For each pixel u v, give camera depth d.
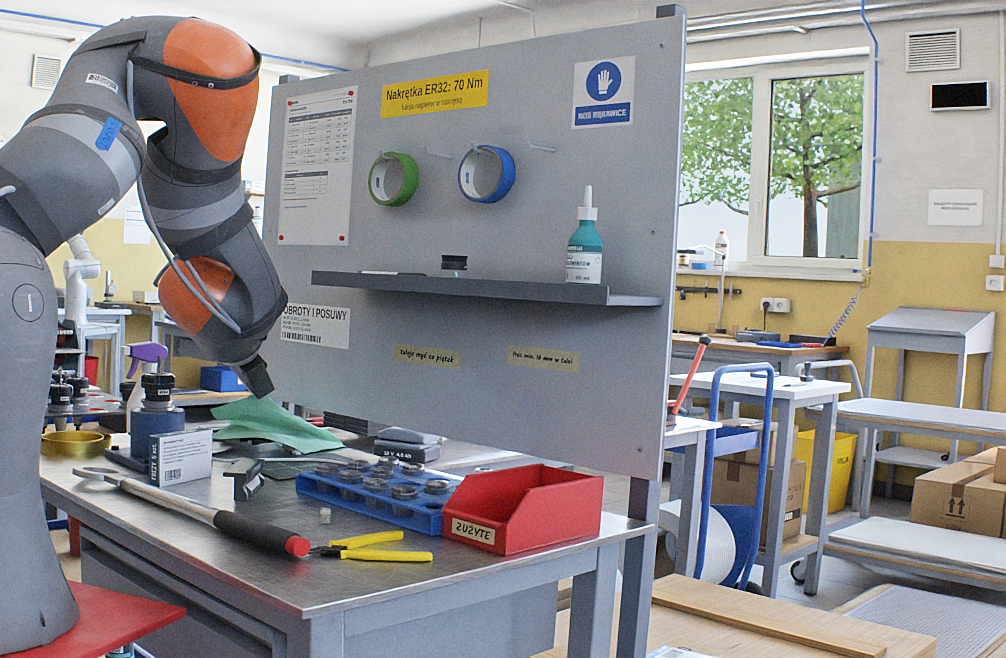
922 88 5.006
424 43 7.680
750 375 3.557
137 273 6.887
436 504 1.179
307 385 1.728
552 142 1.345
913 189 5.055
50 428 2.131
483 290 1.278
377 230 1.597
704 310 5.957
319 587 0.919
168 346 5.159
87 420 2.257
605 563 1.211
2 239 0.858
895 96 5.113
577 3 6.506
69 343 2.520
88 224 1.012
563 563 1.156
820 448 3.440
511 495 1.202
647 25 1.236
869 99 5.218
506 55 1.405
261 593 0.899
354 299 1.637
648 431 1.234
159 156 1.175
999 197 4.722
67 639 0.886
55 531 2.183
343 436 2.283
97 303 6.234
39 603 0.873
